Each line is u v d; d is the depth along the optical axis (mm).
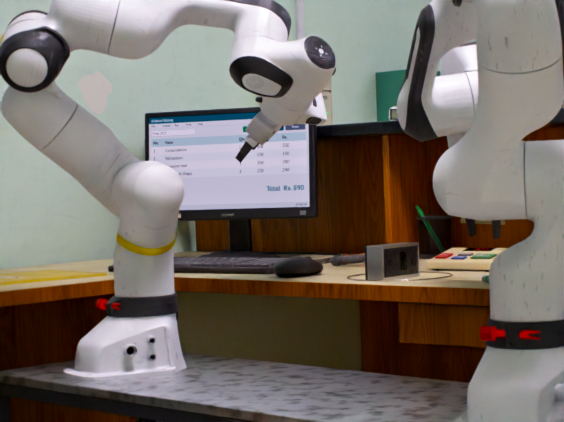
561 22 5044
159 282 2300
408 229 2958
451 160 1741
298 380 2157
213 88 3637
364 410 1861
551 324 1710
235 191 3028
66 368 2393
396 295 2240
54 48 2127
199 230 3539
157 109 3475
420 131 1987
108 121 3344
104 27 2152
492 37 1609
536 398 1644
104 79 3334
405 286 2226
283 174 2989
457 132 2009
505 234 2882
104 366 2246
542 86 1629
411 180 2969
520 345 1699
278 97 2261
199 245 3541
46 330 2874
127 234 2277
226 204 3035
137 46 2176
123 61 3385
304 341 3013
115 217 3359
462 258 2505
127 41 2166
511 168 1706
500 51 1610
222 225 3478
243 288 2487
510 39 1597
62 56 2144
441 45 1865
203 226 3528
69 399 2206
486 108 1673
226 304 2817
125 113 3389
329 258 2973
